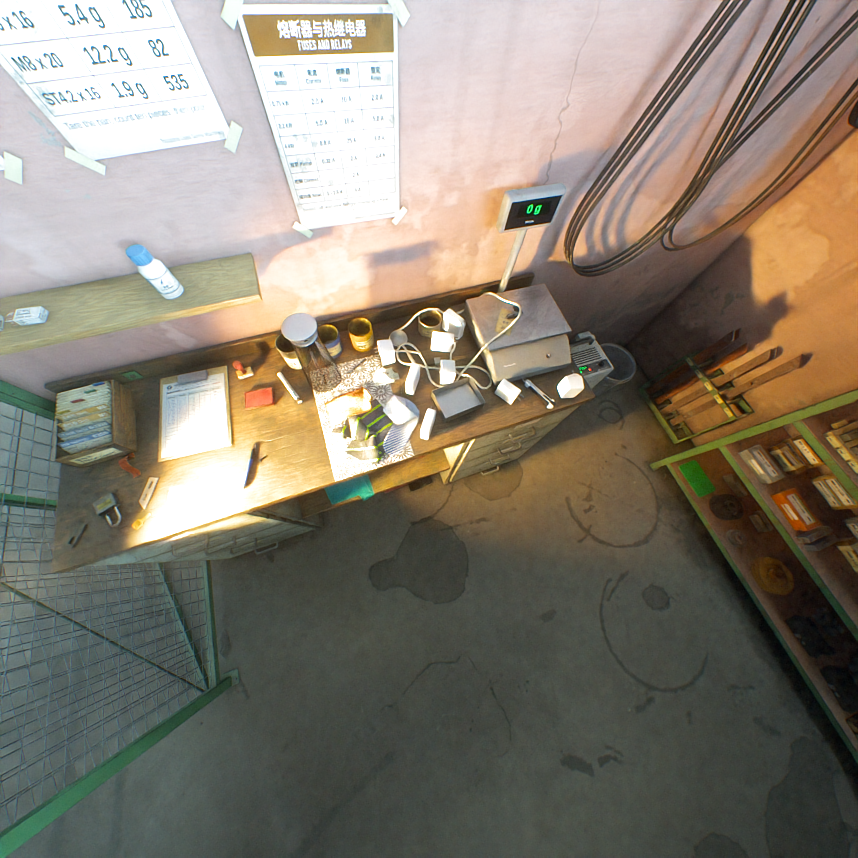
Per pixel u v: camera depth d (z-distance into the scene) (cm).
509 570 163.6
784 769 139.0
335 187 70.6
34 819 66.4
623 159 89.6
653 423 202.4
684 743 140.4
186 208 65.1
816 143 100.7
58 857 116.5
